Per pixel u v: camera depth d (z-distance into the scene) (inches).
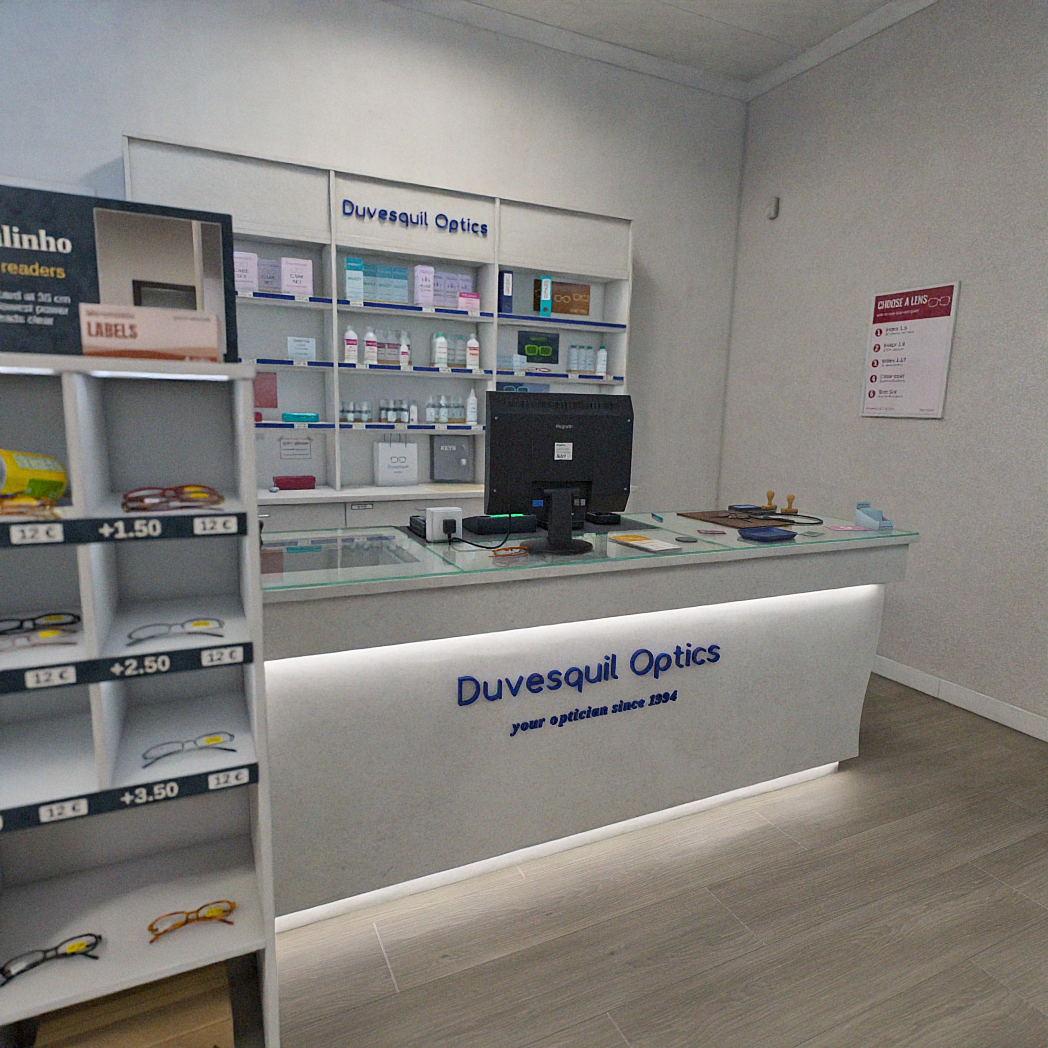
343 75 125.86
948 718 119.79
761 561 81.01
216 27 116.33
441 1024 58.18
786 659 88.77
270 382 128.68
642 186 155.82
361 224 122.57
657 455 170.00
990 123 115.41
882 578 90.91
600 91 147.70
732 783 88.32
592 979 63.15
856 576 88.64
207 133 118.32
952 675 126.07
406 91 130.95
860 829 87.06
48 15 106.76
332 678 63.29
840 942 68.34
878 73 133.28
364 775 66.26
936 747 109.17
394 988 61.63
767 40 141.87
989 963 66.19
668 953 66.40
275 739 61.96
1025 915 72.72
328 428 125.16
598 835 83.23
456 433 136.11
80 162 111.51
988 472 118.54
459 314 132.05
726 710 85.67
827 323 146.81
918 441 129.71
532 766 74.51
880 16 130.82
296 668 61.70
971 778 100.06
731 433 174.68
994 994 62.64
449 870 74.97
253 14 118.29
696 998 61.40
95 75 110.46
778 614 86.77
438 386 142.78
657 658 79.14
